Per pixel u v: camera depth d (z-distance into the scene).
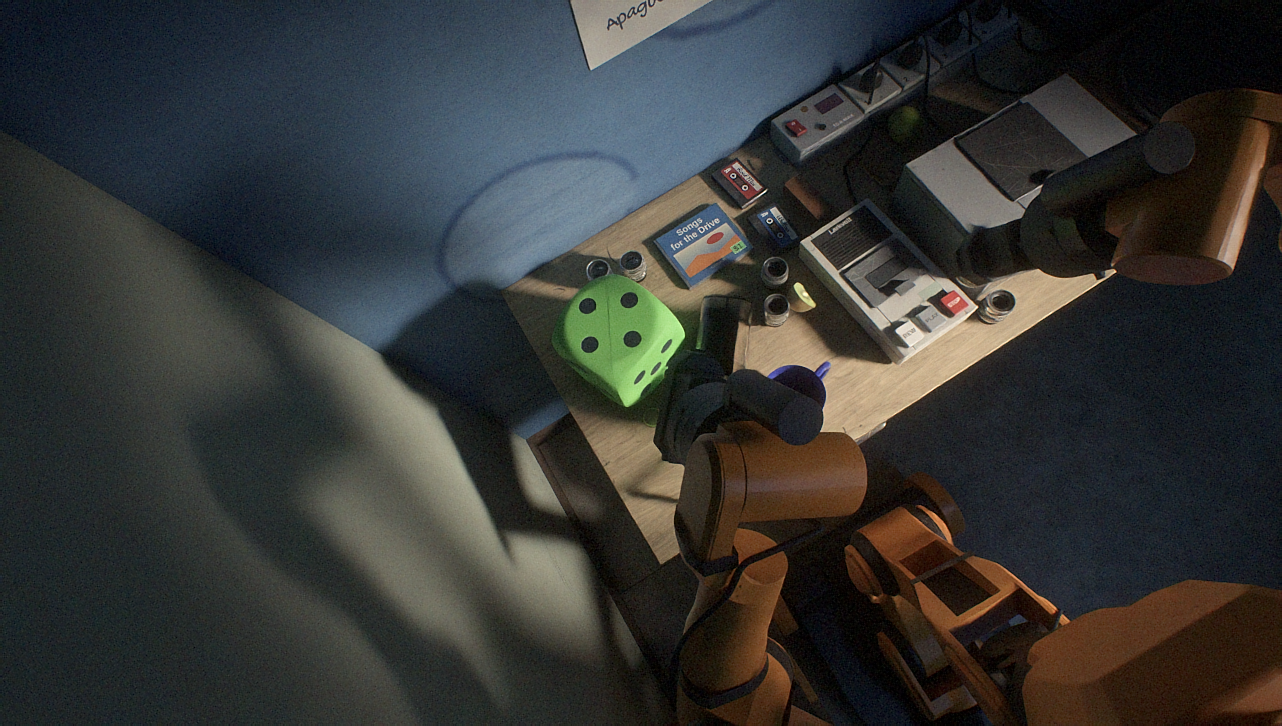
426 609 0.686
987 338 0.938
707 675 0.465
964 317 0.920
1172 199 0.380
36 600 0.321
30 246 0.461
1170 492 1.604
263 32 0.548
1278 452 1.600
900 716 1.378
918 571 1.041
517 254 1.024
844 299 0.959
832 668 1.428
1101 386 1.714
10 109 0.496
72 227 0.517
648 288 1.046
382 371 1.007
